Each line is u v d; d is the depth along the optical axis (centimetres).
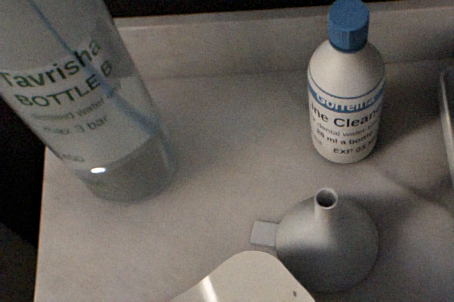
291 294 37.5
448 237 44.7
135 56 46.2
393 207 45.5
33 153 60.0
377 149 47.2
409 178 46.4
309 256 41.1
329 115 40.3
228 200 45.5
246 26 44.2
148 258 43.8
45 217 44.7
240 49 46.5
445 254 44.3
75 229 44.5
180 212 45.1
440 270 43.8
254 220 45.0
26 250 60.7
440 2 44.6
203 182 46.0
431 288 43.4
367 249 42.5
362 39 35.3
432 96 49.0
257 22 43.9
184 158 46.6
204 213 45.1
